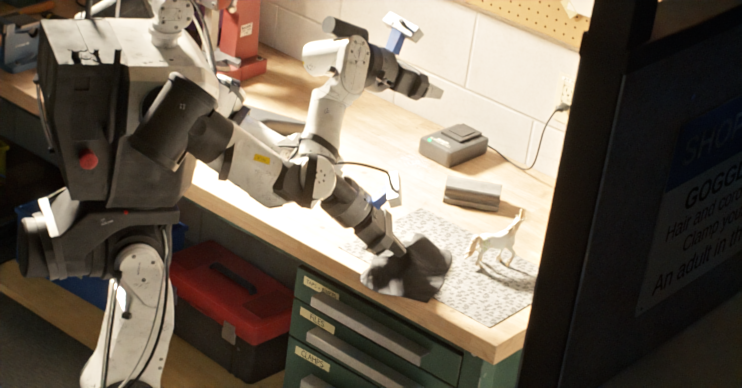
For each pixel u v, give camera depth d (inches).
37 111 158.77
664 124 75.83
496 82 158.28
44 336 187.14
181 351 172.36
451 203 149.82
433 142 156.40
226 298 168.91
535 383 79.05
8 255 201.11
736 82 80.21
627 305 80.62
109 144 121.30
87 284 177.41
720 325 88.23
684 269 84.04
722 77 78.73
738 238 88.08
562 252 75.75
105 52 119.81
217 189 146.96
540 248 144.83
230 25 166.00
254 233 144.36
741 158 84.10
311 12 170.80
